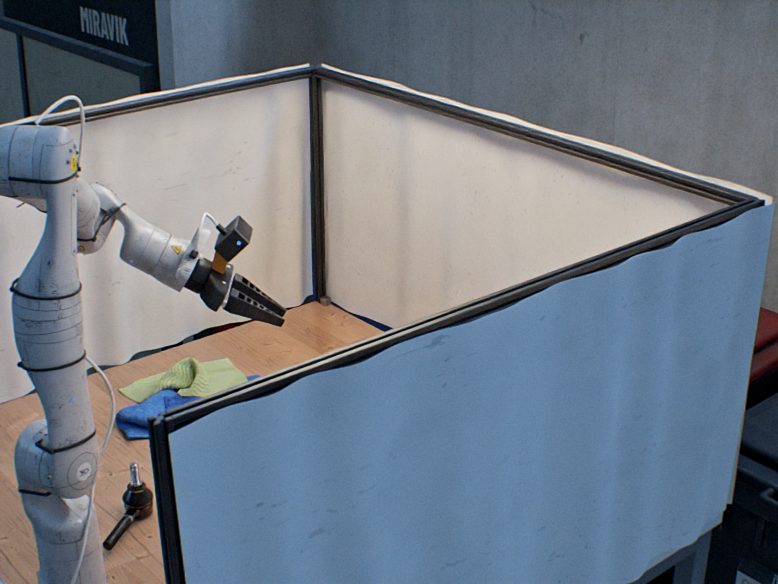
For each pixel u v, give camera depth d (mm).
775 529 2112
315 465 1288
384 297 2637
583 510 1642
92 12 6726
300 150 2634
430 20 3536
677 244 1598
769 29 2641
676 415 1749
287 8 3912
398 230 2538
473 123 2194
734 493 2151
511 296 1432
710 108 2832
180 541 1210
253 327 2649
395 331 1340
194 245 1726
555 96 3223
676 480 1808
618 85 3039
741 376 1849
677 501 1828
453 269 2393
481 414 1422
